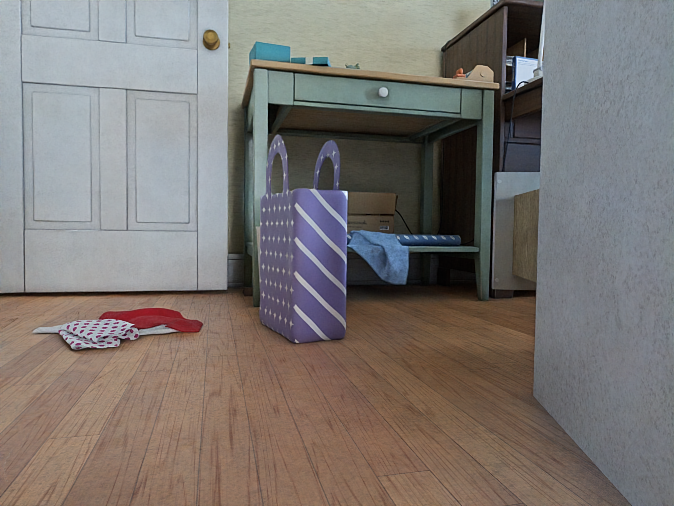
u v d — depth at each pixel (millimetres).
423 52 2216
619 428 460
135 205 1759
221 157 1808
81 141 1708
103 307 1475
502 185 1076
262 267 1225
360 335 1126
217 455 521
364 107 1580
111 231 1739
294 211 1025
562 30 628
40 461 503
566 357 595
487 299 1715
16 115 1659
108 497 437
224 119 1804
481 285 1707
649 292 412
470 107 1673
